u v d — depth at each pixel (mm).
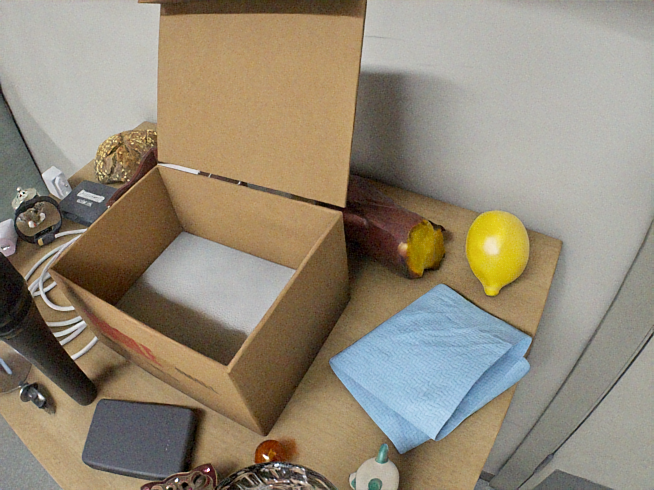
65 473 307
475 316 358
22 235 504
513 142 406
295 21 304
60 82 804
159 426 324
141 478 303
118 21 583
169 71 373
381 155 509
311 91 319
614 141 343
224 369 256
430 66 401
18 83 933
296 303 312
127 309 401
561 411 618
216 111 364
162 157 412
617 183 366
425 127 452
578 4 284
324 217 351
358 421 332
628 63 291
